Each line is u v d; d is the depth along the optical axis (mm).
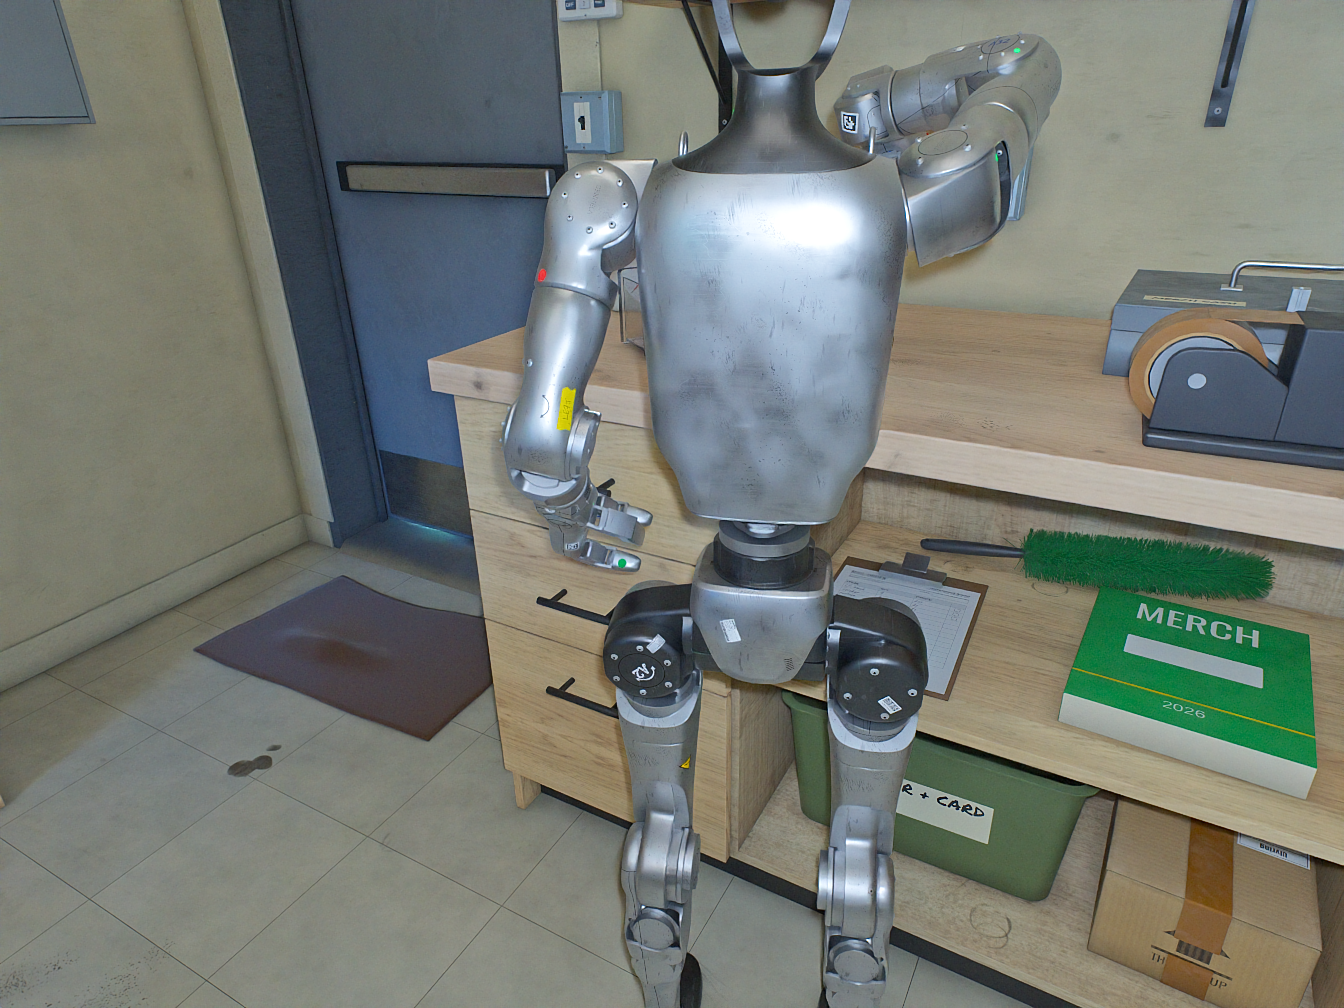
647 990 1088
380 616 2166
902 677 795
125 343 2022
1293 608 1287
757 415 689
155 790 1639
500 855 1472
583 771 1403
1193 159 1169
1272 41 1087
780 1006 1218
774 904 1370
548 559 1253
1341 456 747
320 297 2284
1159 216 1212
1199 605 1299
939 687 1126
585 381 692
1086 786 1102
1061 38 1191
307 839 1517
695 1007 1199
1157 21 1134
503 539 1285
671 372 688
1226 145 1147
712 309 655
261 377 2344
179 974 1290
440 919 1361
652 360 694
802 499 718
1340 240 1127
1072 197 1255
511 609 1338
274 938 1340
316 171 2189
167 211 2050
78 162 1872
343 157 2162
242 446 2333
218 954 1318
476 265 2082
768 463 707
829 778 1303
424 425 2393
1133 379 817
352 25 1994
